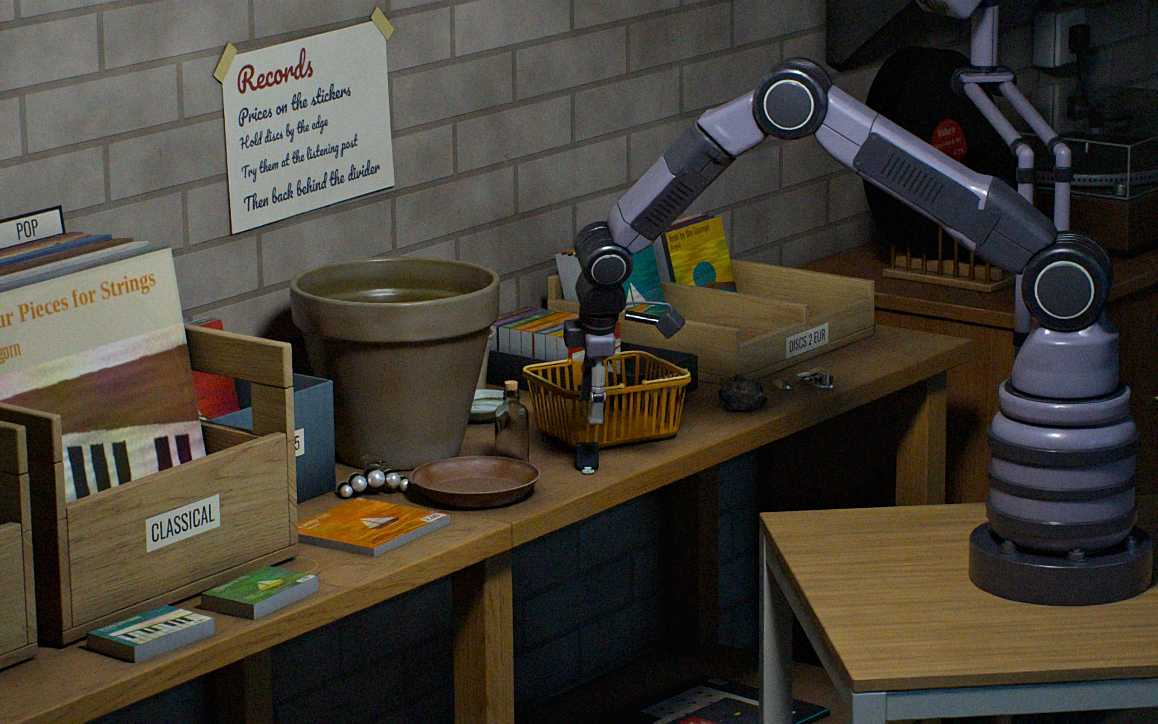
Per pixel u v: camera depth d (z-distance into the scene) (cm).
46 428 341.2
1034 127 408.5
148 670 340.7
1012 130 405.1
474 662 390.1
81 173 388.4
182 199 402.3
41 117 382.1
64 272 361.0
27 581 341.0
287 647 429.5
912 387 460.6
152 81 395.4
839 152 378.5
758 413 428.3
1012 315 476.0
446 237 443.0
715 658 489.7
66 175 386.5
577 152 463.0
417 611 449.6
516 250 455.3
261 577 362.6
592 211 467.7
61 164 385.7
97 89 388.5
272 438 367.6
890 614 377.0
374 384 399.8
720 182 491.5
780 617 413.5
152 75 395.3
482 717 391.1
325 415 395.2
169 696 413.2
